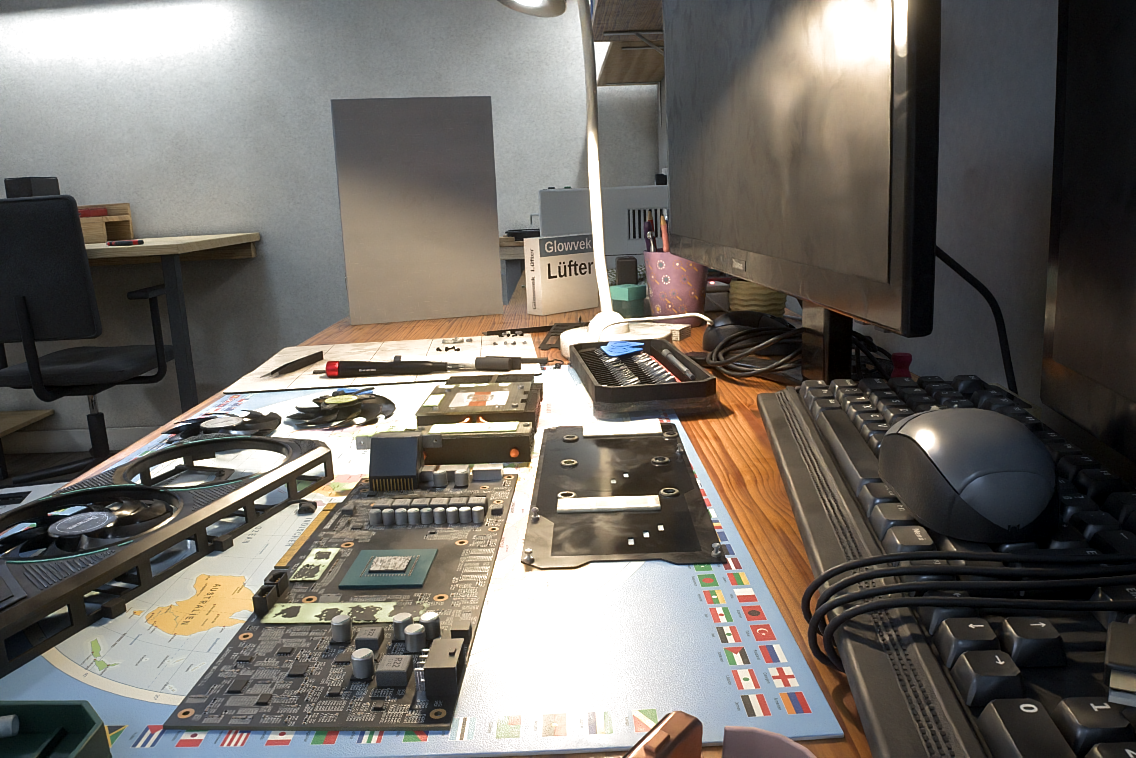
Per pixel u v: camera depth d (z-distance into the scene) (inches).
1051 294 14.27
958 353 30.52
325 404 26.09
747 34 22.74
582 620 13.20
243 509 18.58
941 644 10.00
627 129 118.66
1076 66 12.86
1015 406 18.48
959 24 28.97
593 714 10.77
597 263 34.44
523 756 10.09
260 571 15.37
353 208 45.02
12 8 113.12
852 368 29.66
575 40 115.96
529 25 115.41
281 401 28.74
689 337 38.24
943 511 12.35
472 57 116.15
